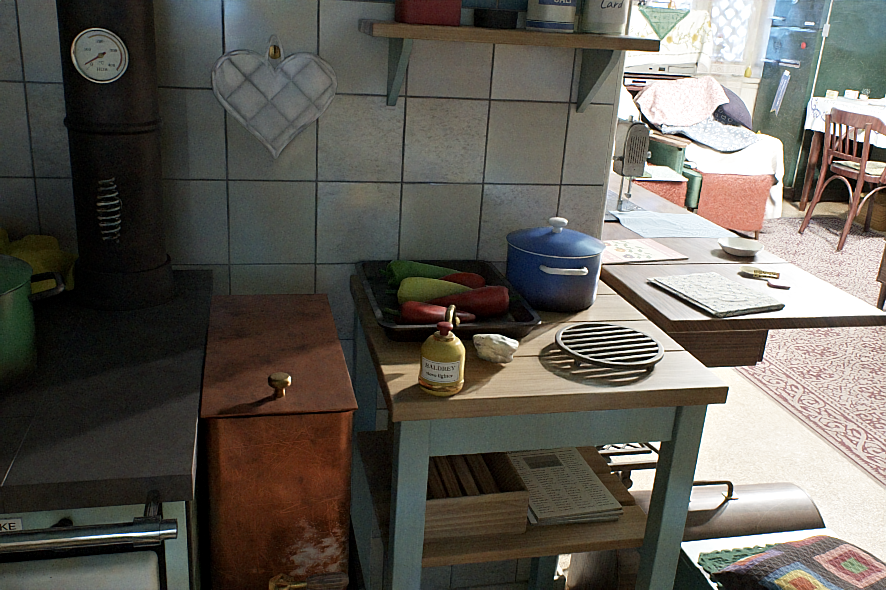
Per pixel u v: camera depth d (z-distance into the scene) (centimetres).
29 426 84.8
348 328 153.7
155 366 99.8
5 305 88.8
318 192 143.6
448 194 149.0
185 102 133.6
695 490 178.2
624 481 211.5
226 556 96.0
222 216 141.3
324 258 147.9
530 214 154.0
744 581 134.8
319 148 141.0
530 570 180.6
